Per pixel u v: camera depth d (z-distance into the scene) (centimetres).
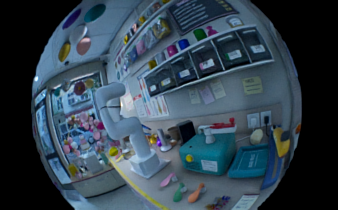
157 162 53.2
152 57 91.8
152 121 119.2
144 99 119.0
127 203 101.2
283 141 9.4
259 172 16.1
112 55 162.6
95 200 88.9
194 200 23.6
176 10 57.8
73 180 83.0
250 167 22.1
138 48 91.6
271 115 36.4
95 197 99.0
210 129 36.8
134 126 50.4
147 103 117.7
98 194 109.2
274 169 10.5
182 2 50.3
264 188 8.4
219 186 26.3
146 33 77.9
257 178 17.5
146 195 32.1
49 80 96.5
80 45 88.5
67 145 123.1
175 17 61.7
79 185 85.8
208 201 21.4
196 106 77.2
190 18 54.5
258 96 43.4
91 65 182.9
